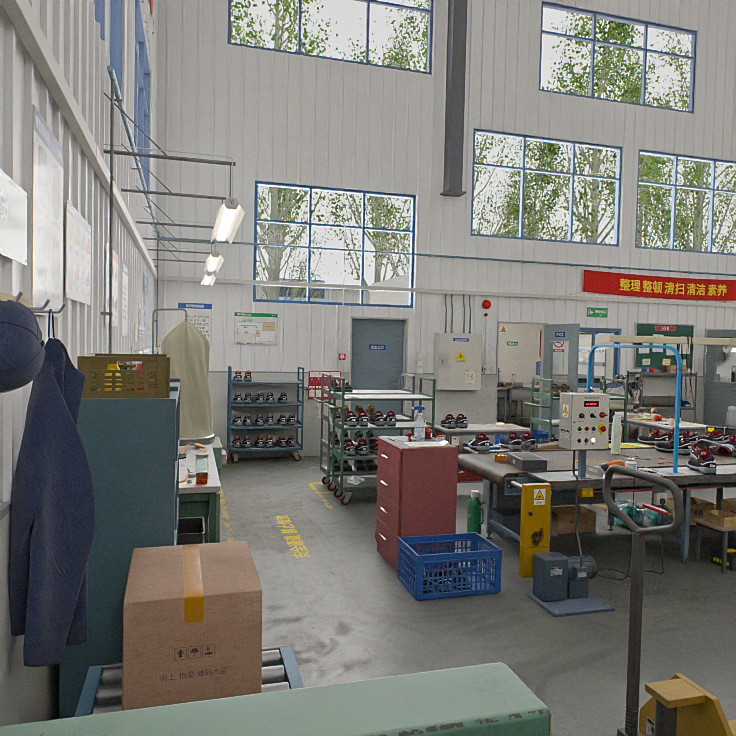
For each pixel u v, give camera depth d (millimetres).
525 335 13714
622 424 7337
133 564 1845
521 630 3719
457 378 9638
